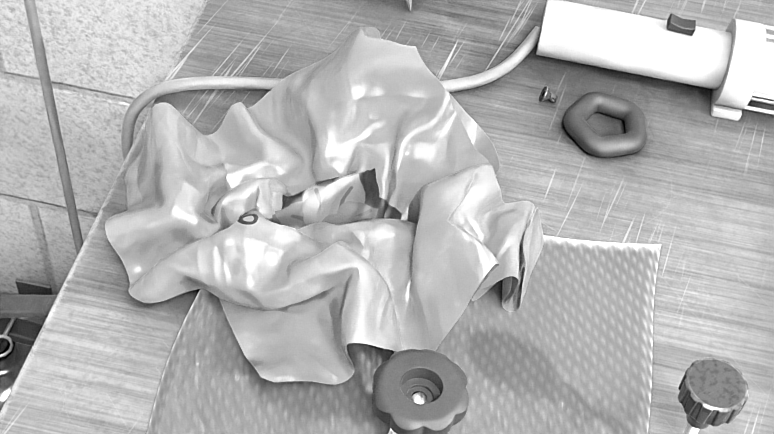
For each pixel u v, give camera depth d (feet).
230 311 2.173
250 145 2.397
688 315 2.265
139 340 2.130
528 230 2.231
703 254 2.369
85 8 3.555
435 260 2.120
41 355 2.093
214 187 2.280
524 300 2.254
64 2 3.554
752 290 2.318
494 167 2.312
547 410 2.099
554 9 2.581
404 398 1.900
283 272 2.053
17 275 4.749
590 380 2.147
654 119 2.614
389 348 2.010
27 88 3.882
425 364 1.945
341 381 2.073
